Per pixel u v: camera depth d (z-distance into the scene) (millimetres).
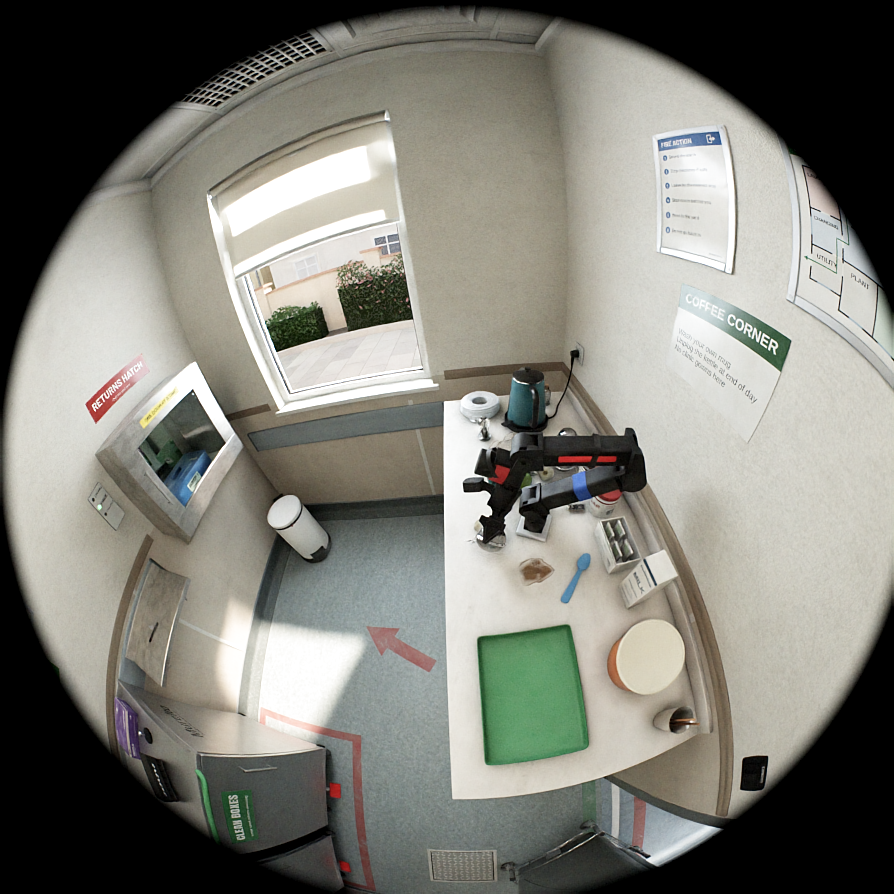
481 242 883
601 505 723
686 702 322
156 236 477
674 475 560
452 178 685
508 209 780
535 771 304
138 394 681
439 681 1131
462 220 816
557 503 643
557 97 336
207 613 943
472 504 859
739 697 196
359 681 1130
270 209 679
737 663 248
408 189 709
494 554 726
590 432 1033
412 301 1114
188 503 809
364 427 1475
